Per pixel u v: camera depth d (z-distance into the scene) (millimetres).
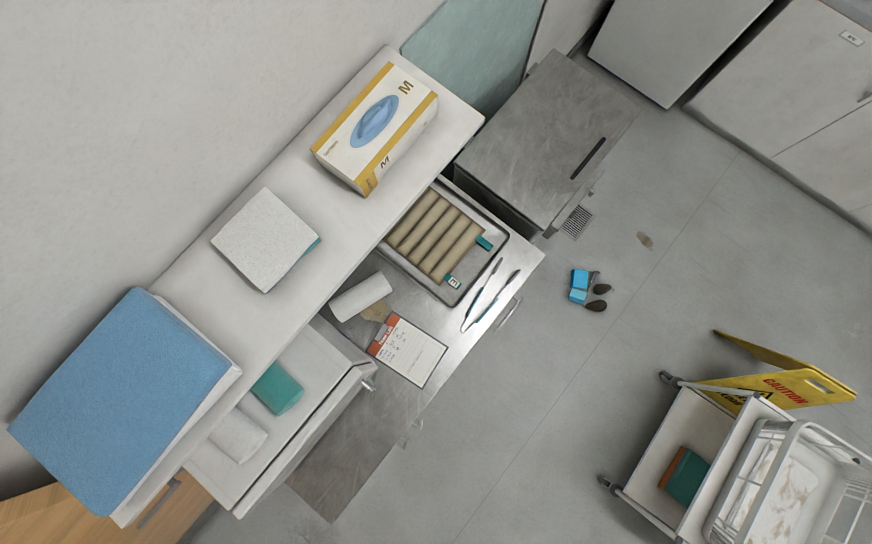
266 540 1994
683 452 1845
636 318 2203
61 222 542
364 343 1285
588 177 1457
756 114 2102
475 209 1360
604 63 2433
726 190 2347
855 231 2296
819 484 1464
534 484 2041
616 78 2492
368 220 791
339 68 800
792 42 1746
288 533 2000
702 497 1460
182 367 666
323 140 754
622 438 2082
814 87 1826
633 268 2258
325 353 947
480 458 2065
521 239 1351
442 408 2114
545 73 1497
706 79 2331
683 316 2204
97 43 441
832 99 1817
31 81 416
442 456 2068
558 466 2057
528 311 2212
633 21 2104
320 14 670
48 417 650
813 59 1744
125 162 561
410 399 1251
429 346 1278
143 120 542
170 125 579
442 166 816
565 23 1938
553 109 1467
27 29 388
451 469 2055
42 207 509
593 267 2259
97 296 679
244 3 549
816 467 1475
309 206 797
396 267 1311
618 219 2314
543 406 2114
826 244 2282
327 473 1210
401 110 766
